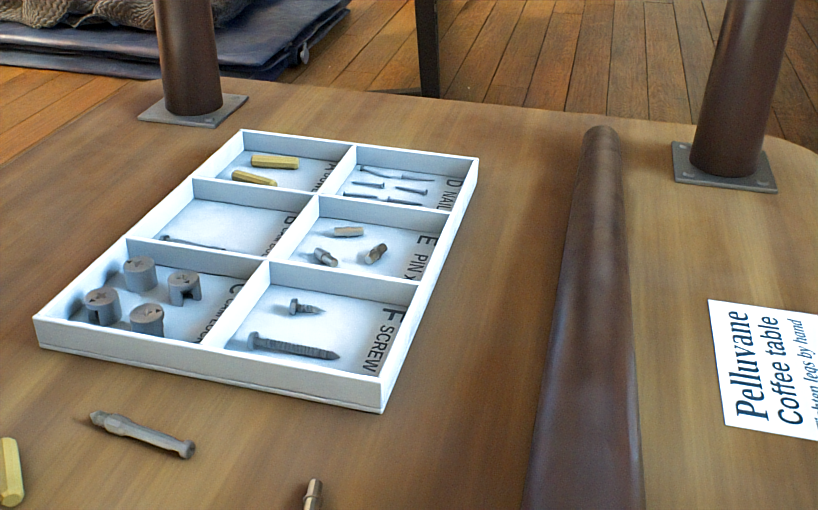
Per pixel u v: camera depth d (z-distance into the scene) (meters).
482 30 2.117
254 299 0.383
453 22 2.177
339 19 2.133
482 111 0.608
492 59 1.917
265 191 0.460
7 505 0.283
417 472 0.301
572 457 0.258
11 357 0.354
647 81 1.808
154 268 0.394
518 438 0.317
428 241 0.438
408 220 0.446
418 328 0.377
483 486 0.296
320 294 0.394
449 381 0.345
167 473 0.299
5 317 0.379
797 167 0.533
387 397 0.332
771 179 0.510
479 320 0.383
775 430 0.323
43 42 1.759
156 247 0.408
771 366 0.357
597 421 0.272
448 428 0.321
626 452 0.265
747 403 0.336
